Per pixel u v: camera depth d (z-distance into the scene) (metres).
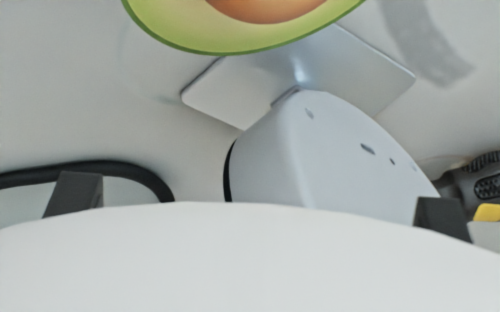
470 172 0.435
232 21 0.260
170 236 0.057
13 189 0.374
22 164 0.363
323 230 0.059
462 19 0.363
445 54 0.378
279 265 0.054
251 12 0.236
